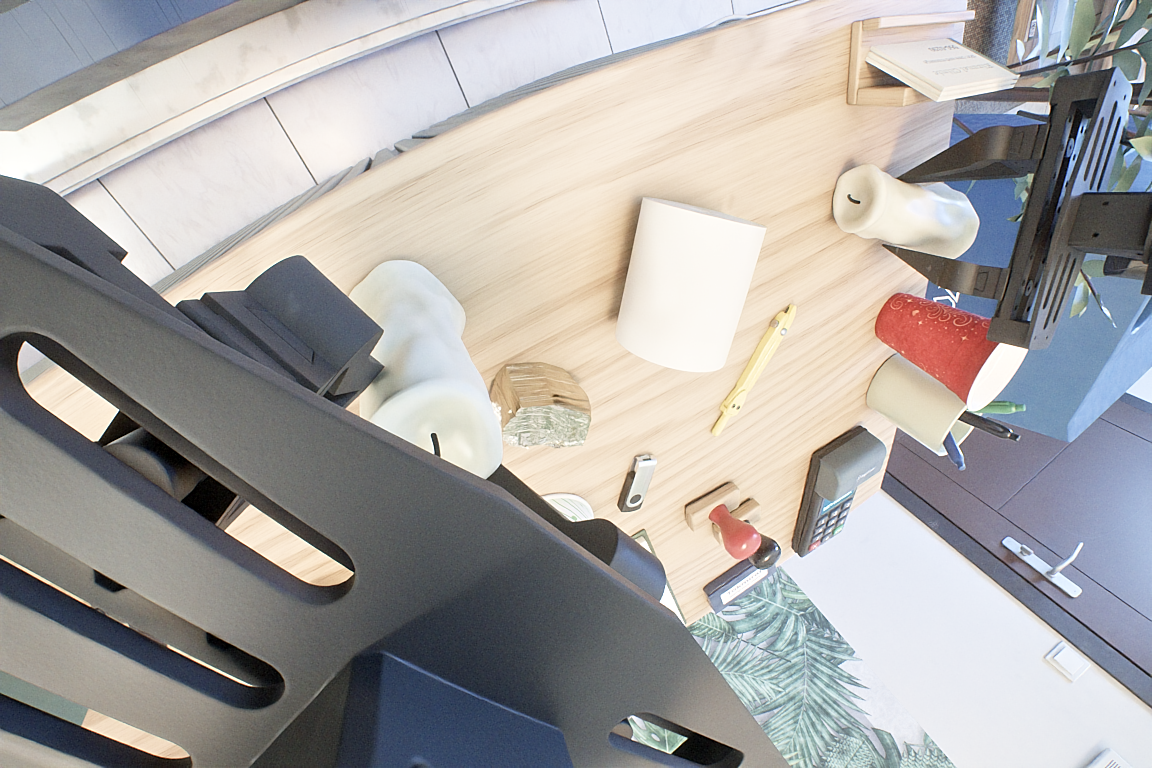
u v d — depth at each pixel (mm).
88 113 468
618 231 237
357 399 231
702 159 231
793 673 1203
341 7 522
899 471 1518
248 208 723
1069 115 176
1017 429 1433
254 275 179
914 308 339
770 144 240
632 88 197
